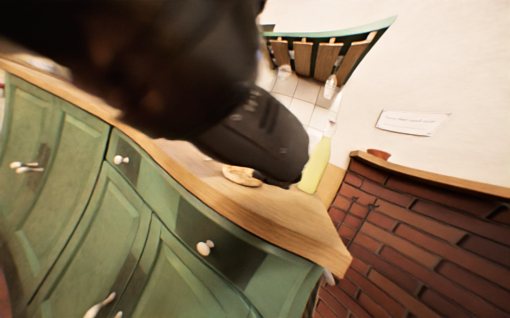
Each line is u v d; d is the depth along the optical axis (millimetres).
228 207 183
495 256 474
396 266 540
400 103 557
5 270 584
